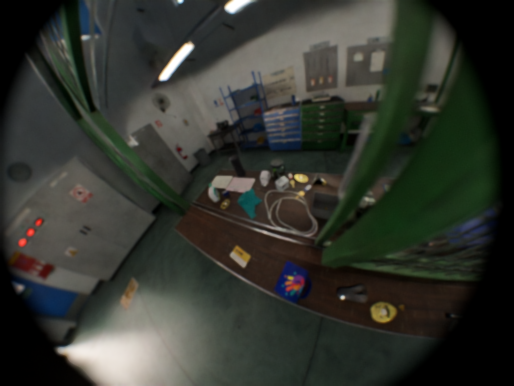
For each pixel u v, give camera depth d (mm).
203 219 633
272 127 2146
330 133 1716
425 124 975
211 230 557
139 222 1855
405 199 62
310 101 1678
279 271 334
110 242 1359
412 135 1100
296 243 384
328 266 289
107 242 1315
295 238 398
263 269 355
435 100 690
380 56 841
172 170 2412
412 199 54
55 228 673
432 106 657
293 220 455
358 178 112
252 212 542
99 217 1246
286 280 257
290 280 252
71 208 893
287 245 390
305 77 1619
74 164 924
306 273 259
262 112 2167
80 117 603
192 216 682
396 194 74
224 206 644
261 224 479
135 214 1793
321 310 211
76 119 570
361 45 888
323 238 274
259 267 364
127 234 1637
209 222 601
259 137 3016
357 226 145
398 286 157
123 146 393
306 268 311
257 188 665
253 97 2232
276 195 587
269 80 1923
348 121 1385
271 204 556
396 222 69
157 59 1704
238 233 498
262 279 331
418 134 1000
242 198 634
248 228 501
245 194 649
